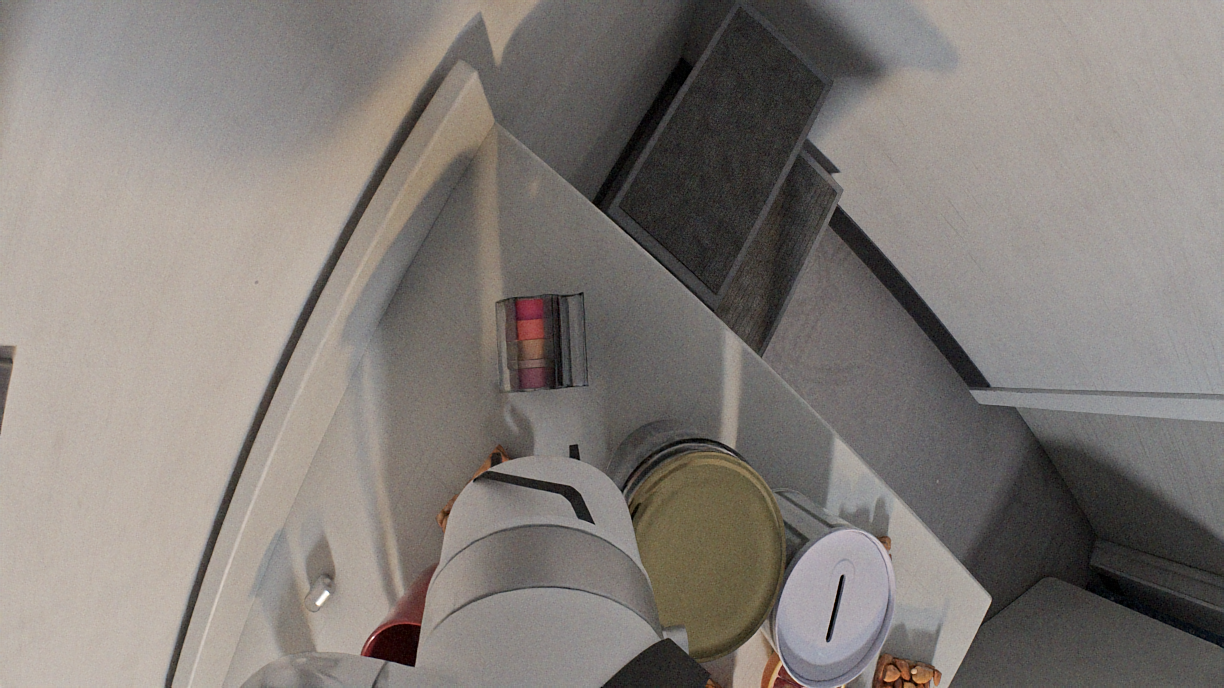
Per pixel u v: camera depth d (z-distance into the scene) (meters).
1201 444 0.614
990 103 0.612
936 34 0.607
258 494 0.287
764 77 0.802
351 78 0.230
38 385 0.113
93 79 0.096
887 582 0.262
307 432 0.322
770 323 1.025
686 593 0.221
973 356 1.171
